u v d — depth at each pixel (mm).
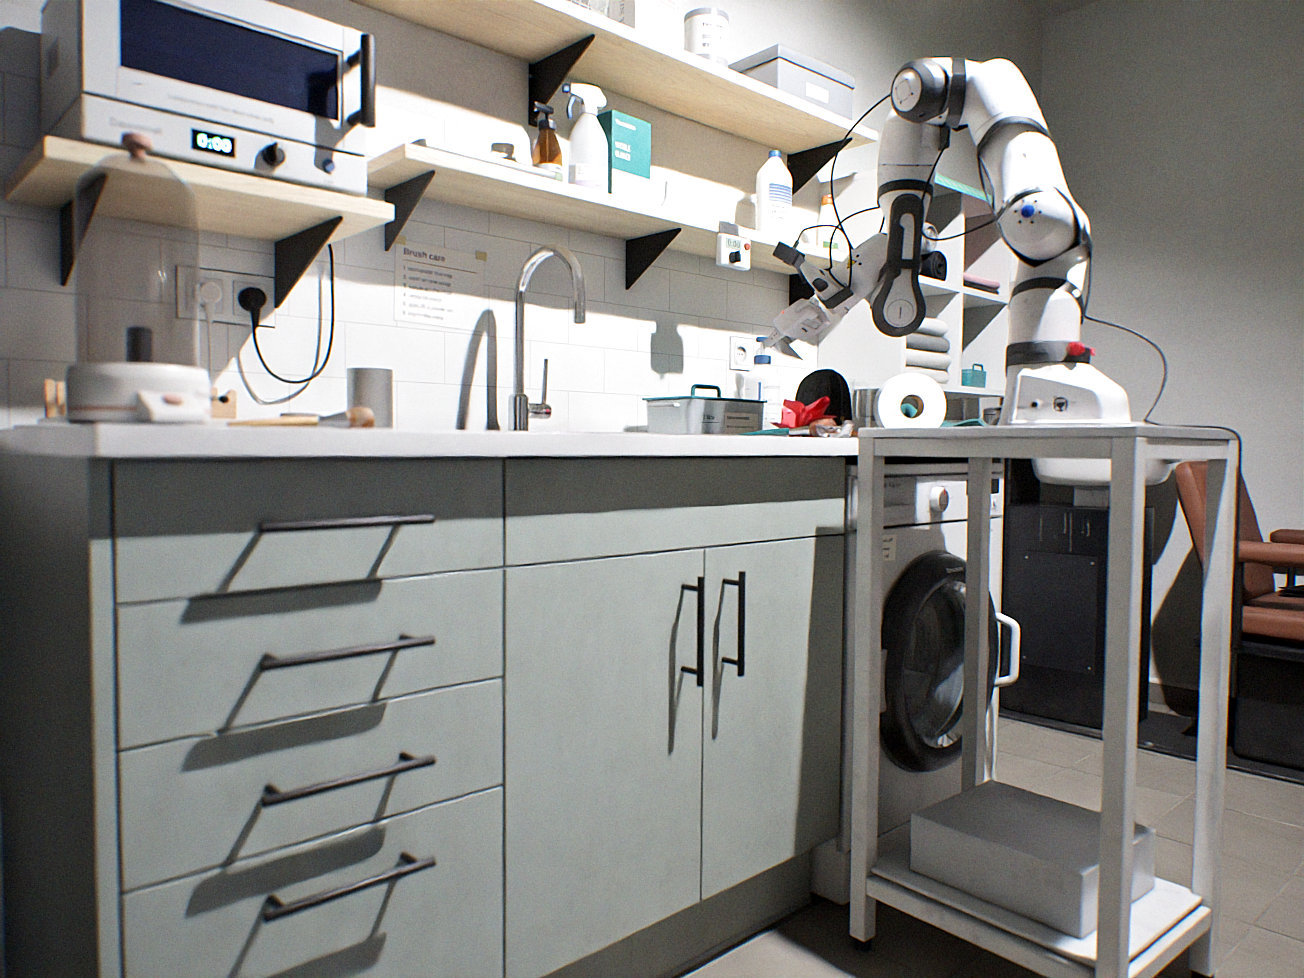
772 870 1713
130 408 954
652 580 1387
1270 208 2952
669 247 2153
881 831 1828
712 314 2286
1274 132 2939
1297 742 2506
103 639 890
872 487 1580
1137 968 1329
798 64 2167
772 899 1716
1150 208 3213
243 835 988
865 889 1609
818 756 1689
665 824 1424
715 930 1610
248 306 1503
